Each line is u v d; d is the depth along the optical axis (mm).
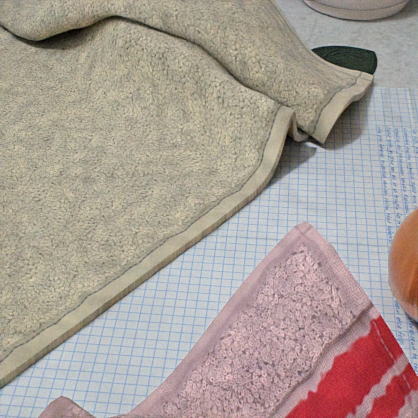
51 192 490
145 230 464
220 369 359
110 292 427
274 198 492
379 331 350
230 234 468
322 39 639
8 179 500
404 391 351
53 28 595
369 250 457
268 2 591
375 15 658
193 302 428
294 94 522
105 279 435
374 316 350
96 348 405
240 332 358
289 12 673
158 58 537
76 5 575
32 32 609
